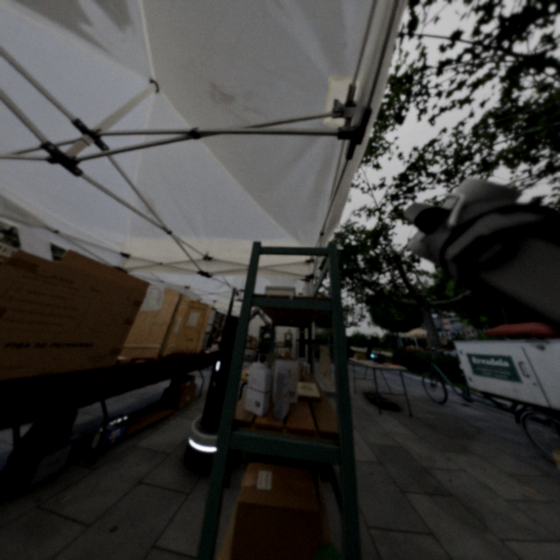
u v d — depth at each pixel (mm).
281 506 391
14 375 708
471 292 5795
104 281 1086
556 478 1156
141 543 681
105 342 1101
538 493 1029
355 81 577
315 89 698
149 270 2200
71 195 1471
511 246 86
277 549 356
